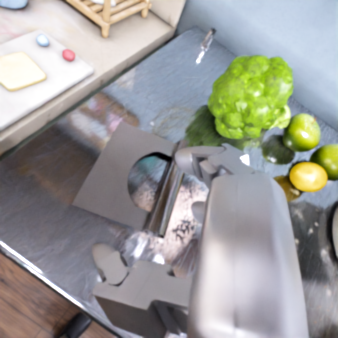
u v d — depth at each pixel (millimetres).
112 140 332
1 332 856
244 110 336
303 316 72
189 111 416
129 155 328
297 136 424
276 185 107
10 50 382
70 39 456
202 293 77
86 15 504
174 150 345
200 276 82
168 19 590
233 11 521
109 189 296
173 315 112
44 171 282
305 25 473
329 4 432
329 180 433
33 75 365
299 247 365
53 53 410
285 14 477
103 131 336
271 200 93
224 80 350
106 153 320
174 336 251
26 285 945
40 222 256
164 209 285
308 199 422
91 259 257
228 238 85
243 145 426
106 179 301
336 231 390
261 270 74
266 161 428
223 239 85
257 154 428
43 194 270
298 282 76
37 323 904
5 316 881
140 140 345
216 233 89
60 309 949
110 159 317
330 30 458
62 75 396
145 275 112
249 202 94
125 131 346
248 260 77
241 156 141
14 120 338
